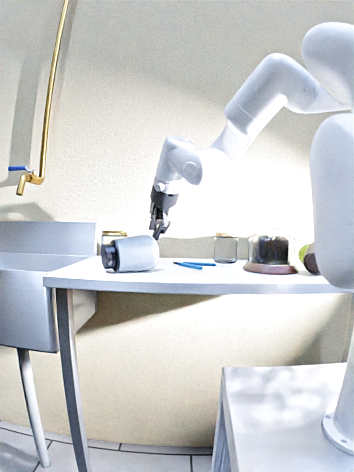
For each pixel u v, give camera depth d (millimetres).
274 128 890
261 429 324
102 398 967
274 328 935
